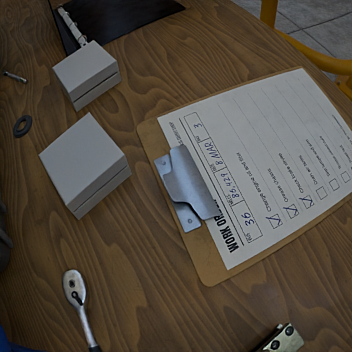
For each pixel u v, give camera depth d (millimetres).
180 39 484
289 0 2036
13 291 300
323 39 1757
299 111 392
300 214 323
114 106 419
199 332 278
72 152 334
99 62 406
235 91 413
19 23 615
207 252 313
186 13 529
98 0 596
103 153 329
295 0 2042
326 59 1067
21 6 670
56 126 412
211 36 485
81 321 270
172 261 314
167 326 282
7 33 598
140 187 356
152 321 286
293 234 315
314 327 265
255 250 309
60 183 316
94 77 398
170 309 291
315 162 353
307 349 255
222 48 467
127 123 402
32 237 334
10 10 668
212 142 374
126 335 279
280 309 281
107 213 344
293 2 2021
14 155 395
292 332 230
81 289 282
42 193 361
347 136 369
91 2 596
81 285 284
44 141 401
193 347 270
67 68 409
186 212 333
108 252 322
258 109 395
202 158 364
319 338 258
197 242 319
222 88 422
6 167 387
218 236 319
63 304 295
